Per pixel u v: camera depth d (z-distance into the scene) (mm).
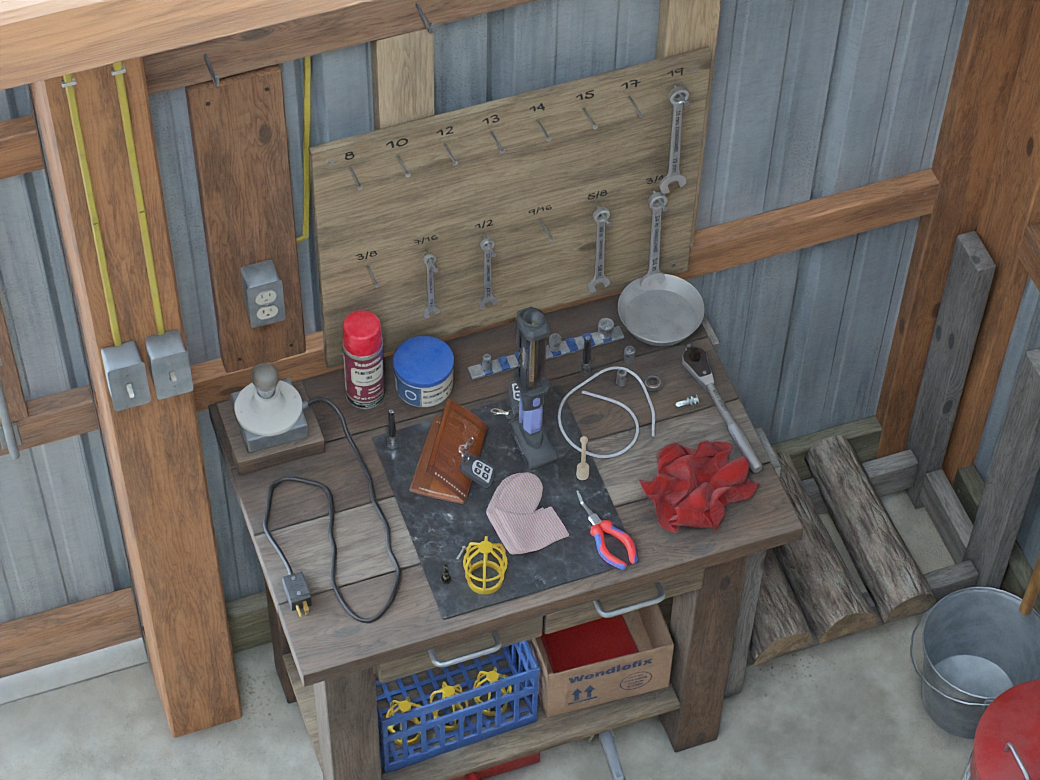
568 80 4052
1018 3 4230
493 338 4424
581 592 4124
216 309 4169
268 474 4249
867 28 4208
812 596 4906
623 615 4857
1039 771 4441
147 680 4990
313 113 3936
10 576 4766
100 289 3781
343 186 3982
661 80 4044
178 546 4395
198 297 4168
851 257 4731
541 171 4122
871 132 4442
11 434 4258
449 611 4096
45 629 4872
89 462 4576
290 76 3824
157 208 3681
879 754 4920
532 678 4623
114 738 4914
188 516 4333
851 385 5097
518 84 4018
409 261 4191
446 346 4321
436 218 4125
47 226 4056
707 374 4365
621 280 4440
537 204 4187
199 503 4314
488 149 4032
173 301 3862
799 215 4515
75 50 884
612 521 4202
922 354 5019
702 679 4700
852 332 4940
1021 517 4809
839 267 4744
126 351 3885
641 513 4215
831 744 4931
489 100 4044
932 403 4998
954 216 4669
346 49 3819
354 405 4331
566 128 4057
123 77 3438
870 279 4813
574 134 4076
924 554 5190
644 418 4329
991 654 5018
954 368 4852
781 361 4935
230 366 4278
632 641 4817
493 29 3925
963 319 4732
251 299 4072
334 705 4299
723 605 4496
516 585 4127
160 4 880
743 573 4427
